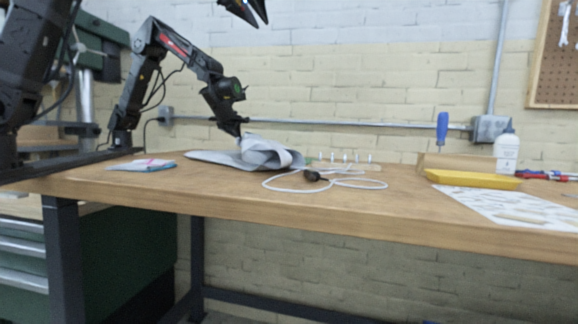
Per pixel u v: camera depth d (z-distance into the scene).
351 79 1.055
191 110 1.238
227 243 1.281
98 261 0.873
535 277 0.989
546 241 0.322
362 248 1.129
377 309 1.146
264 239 1.232
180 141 1.272
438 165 0.722
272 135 1.161
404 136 1.035
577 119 0.901
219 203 0.421
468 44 0.948
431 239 0.353
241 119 0.733
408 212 0.372
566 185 0.690
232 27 1.143
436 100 0.994
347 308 1.178
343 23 1.037
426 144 1.020
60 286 0.606
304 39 1.079
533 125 0.932
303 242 1.188
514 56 0.920
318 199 0.419
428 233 0.353
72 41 0.993
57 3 0.402
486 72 0.945
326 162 0.813
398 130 1.038
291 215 0.395
